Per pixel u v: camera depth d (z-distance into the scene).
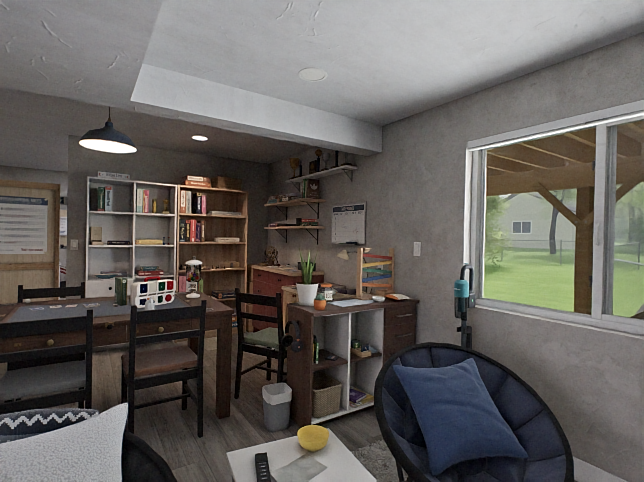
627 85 1.744
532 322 2.099
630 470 1.714
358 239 3.436
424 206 2.782
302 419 2.340
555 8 1.540
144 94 2.122
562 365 1.964
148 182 3.972
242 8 1.584
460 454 1.410
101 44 1.469
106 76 1.769
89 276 3.952
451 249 2.571
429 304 2.728
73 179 3.879
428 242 2.745
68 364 2.153
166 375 2.141
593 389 1.843
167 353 2.389
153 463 1.093
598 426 1.823
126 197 4.141
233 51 1.956
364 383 2.773
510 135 2.224
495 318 2.288
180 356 2.336
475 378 1.672
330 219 3.852
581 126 1.914
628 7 1.523
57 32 1.387
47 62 1.635
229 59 2.046
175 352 2.413
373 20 1.652
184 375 2.200
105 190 3.766
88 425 1.015
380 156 3.208
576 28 1.681
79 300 2.674
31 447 0.915
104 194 3.839
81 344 1.871
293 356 2.452
